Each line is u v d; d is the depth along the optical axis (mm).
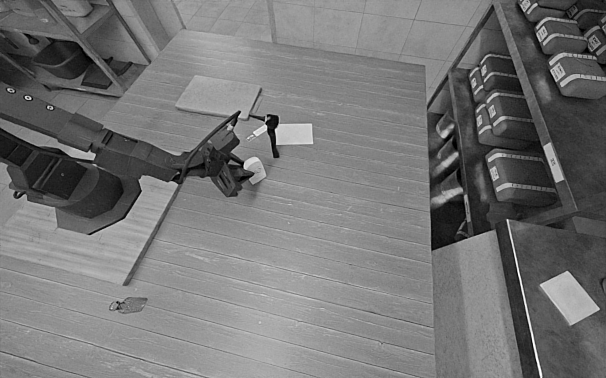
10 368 440
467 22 1204
